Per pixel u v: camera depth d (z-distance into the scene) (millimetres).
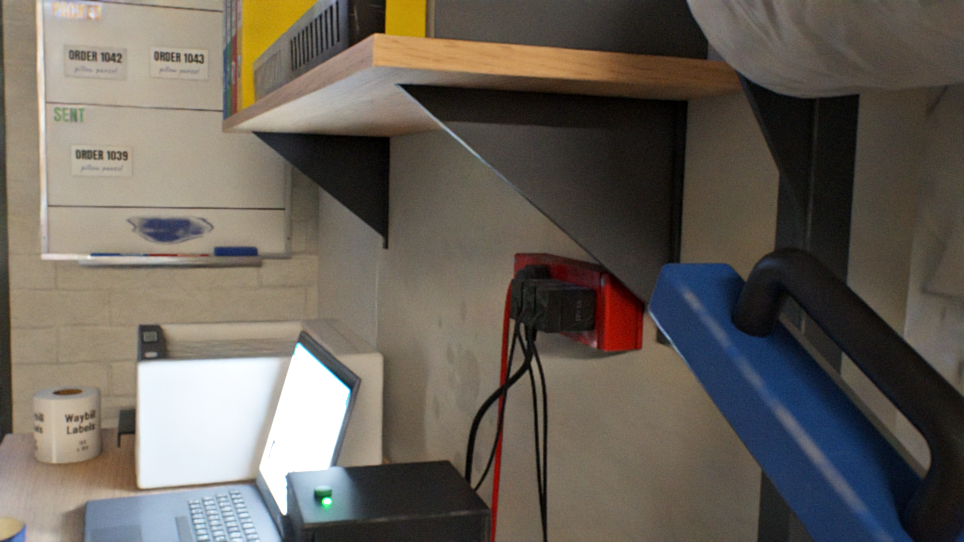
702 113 728
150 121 2151
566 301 806
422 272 1462
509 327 1116
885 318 550
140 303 2197
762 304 336
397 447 1617
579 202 732
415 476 967
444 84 671
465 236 1266
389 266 1658
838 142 516
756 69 408
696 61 645
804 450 298
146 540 1120
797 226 521
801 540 537
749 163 672
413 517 857
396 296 1614
